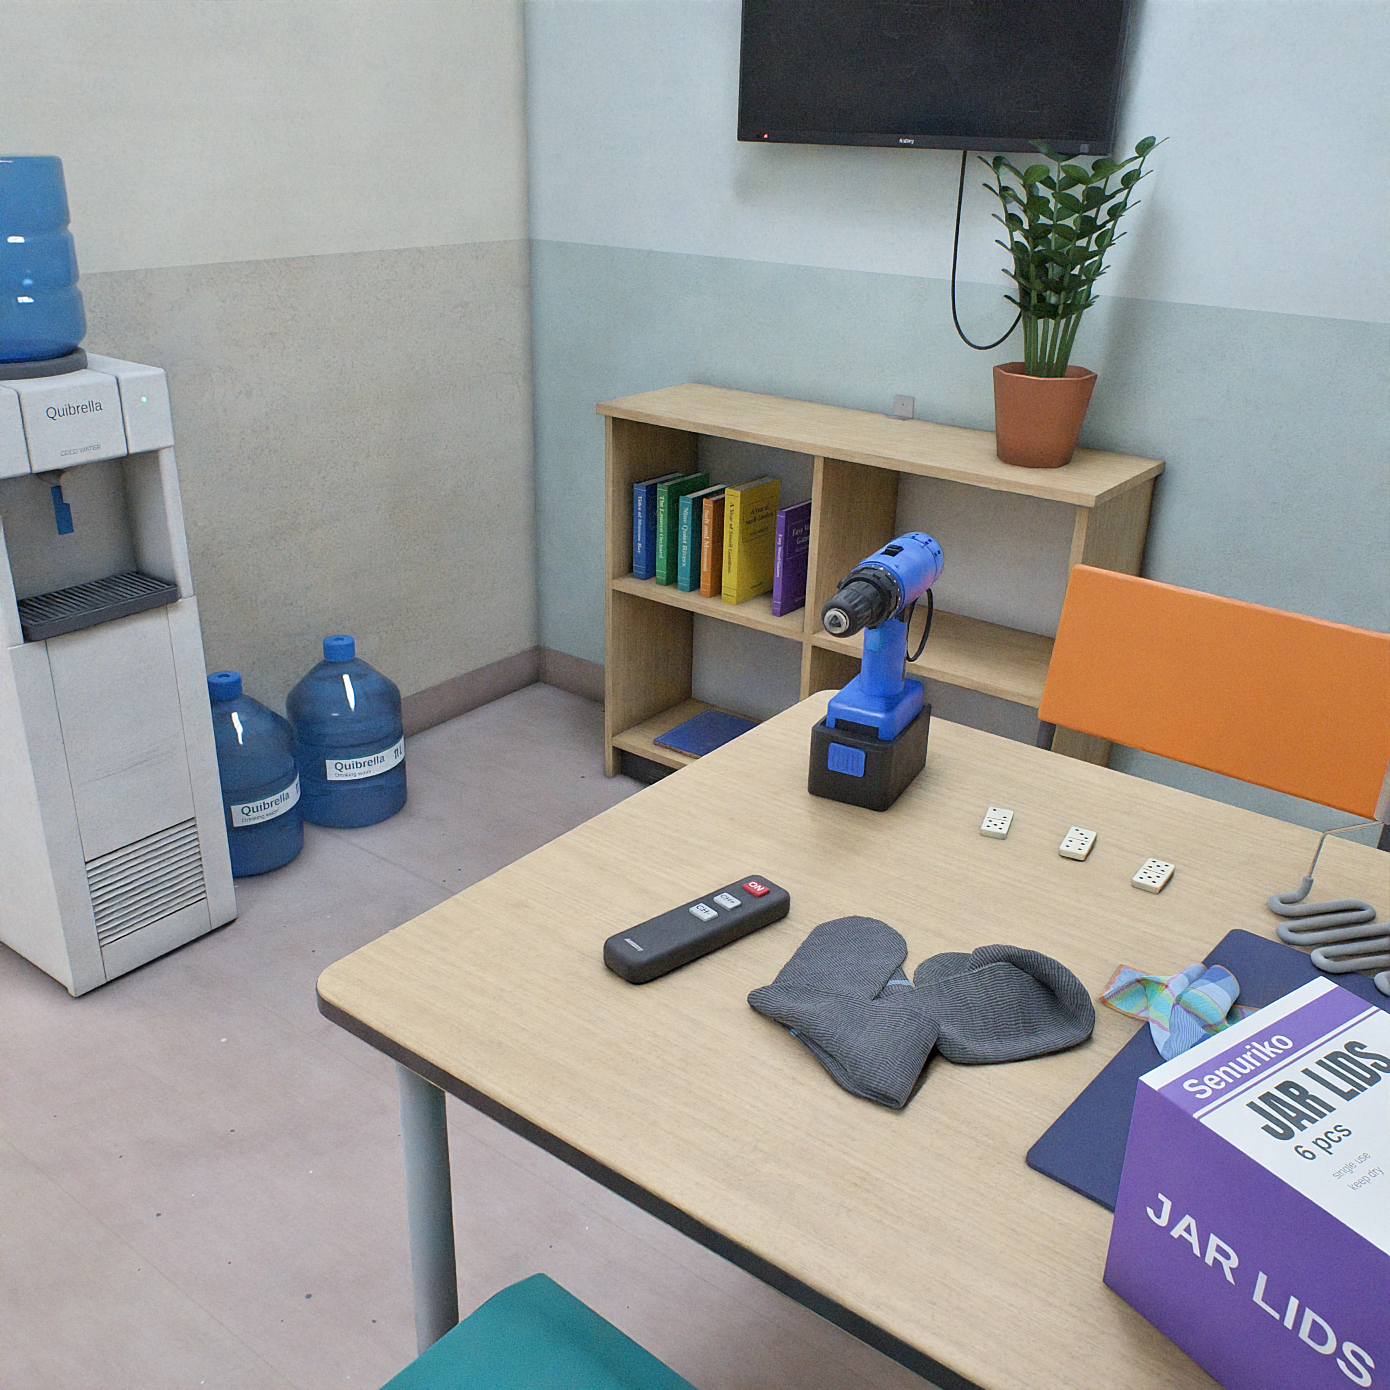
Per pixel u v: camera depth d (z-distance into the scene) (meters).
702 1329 1.639
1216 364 2.225
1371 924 1.136
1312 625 1.566
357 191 2.644
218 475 2.563
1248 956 1.082
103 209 2.253
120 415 1.990
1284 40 2.023
